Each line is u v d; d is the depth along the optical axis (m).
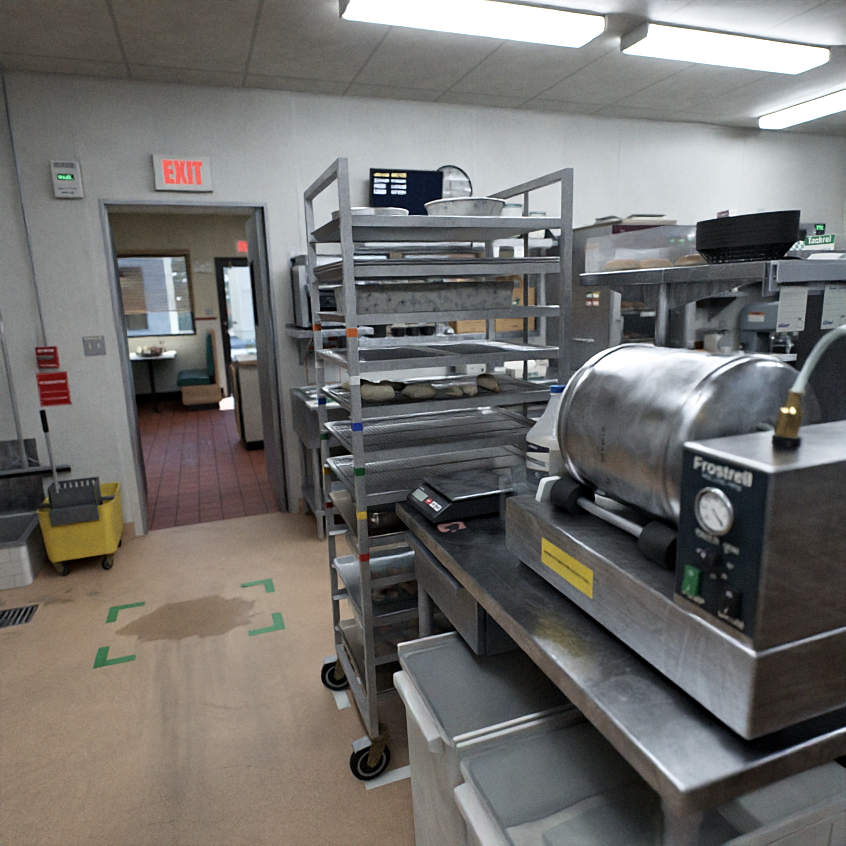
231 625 2.777
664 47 3.024
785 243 1.272
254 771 1.912
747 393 0.878
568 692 0.897
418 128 4.012
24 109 3.273
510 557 1.296
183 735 2.081
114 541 3.388
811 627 0.727
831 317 1.278
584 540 1.038
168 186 3.537
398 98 3.911
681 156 4.751
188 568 3.386
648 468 0.917
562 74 3.572
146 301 8.738
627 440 0.958
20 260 3.394
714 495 0.726
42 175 3.356
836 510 0.703
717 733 0.768
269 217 3.799
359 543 1.688
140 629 2.768
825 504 0.694
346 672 2.100
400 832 1.678
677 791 0.691
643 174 4.664
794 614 0.712
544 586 1.164
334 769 1.910
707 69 3.566
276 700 2.247
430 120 4.029
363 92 3.775
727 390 0.864
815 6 2.796
